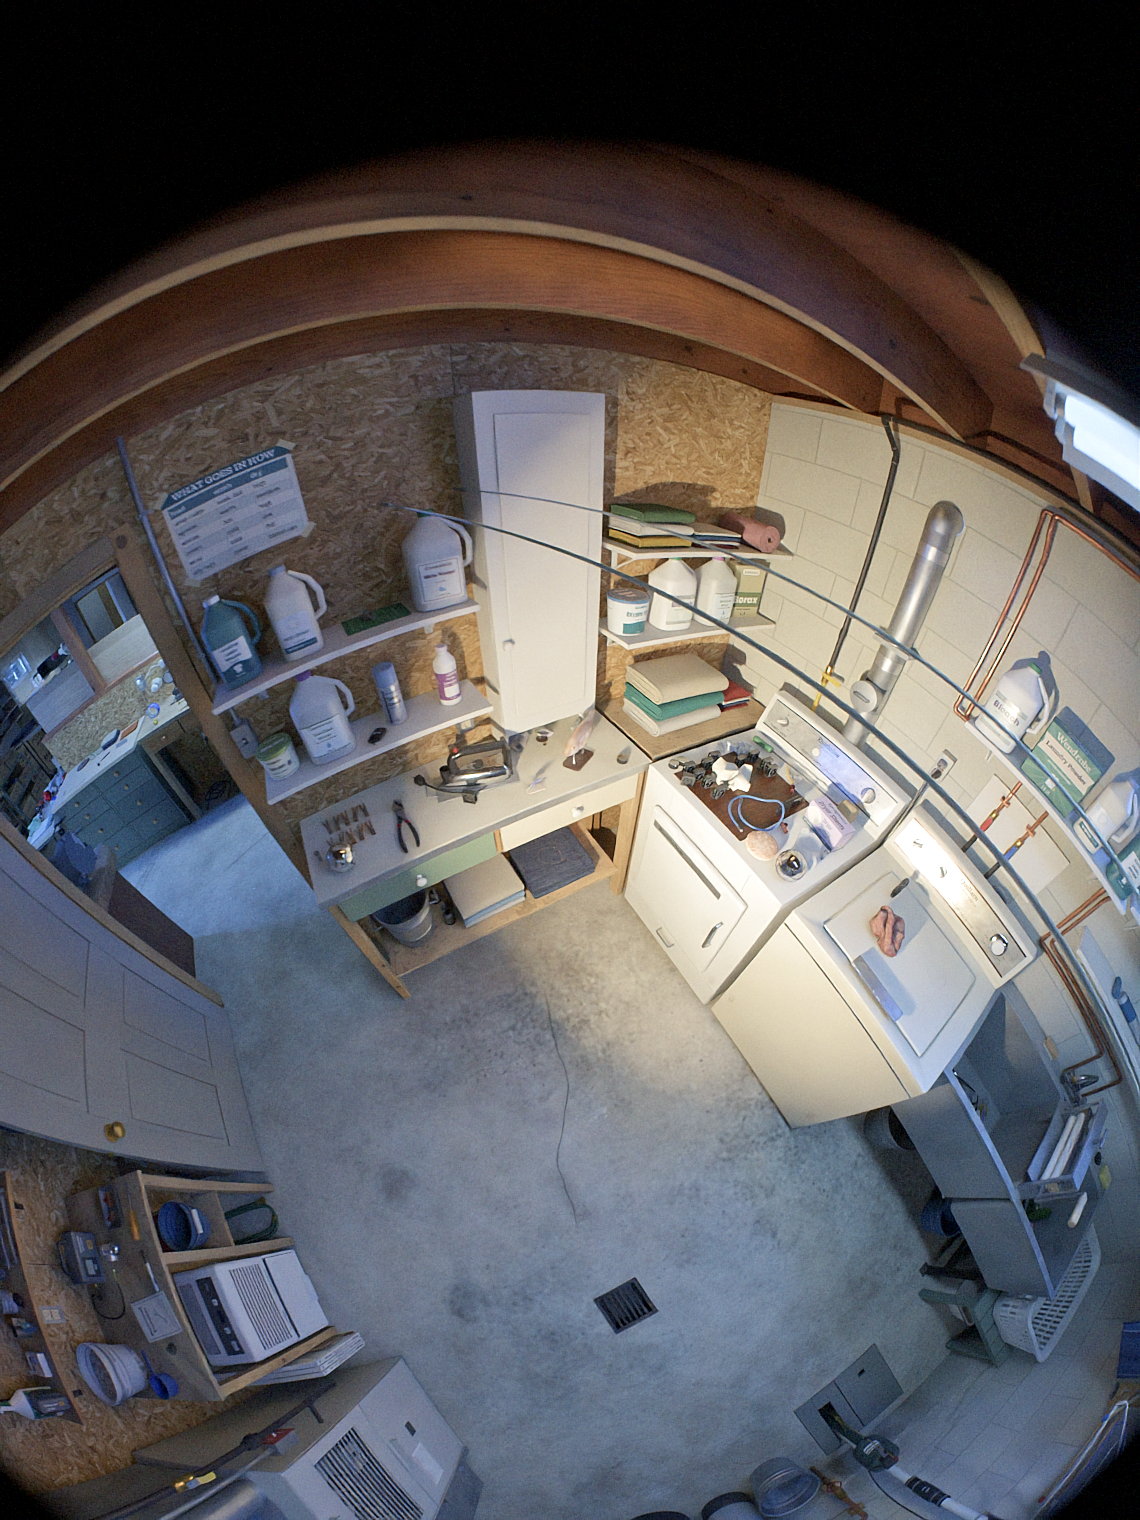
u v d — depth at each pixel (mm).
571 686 1442
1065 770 607
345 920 1422
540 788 1479
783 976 1371
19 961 687
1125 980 600
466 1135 1737
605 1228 1525
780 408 750
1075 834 631
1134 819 438
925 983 1061
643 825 1776
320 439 552
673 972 2101
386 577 967
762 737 1625
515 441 679
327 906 1296
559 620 1203
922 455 510
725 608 1338
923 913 1187
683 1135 1712
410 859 1346
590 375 619
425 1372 1165
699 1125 1730
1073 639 467
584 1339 1268
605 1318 1323
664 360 598
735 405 763
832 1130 1659
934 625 890
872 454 647
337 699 1063
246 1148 1551
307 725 1050
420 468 740
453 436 692
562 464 773
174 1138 1127
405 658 1209
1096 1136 539
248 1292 960
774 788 1466
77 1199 732
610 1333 1278
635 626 1290
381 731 1215
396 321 335
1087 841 598
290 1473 342
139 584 568
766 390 709
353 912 1394
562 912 2285
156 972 1474
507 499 815
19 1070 561
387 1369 1061
